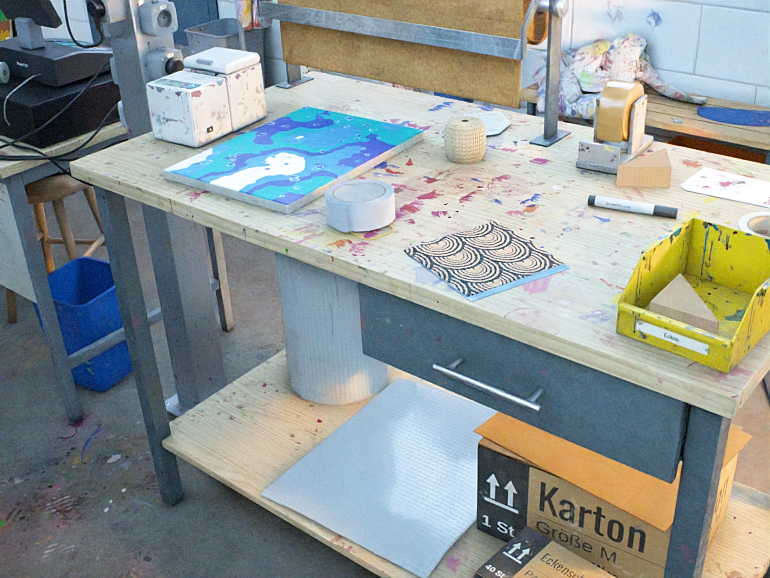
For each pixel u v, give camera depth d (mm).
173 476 2162
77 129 2244
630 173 1538
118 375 2649
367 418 2126
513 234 1404
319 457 2017
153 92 1789
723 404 1043
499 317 1211
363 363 2154
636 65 3233
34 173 2181
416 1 1746
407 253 1371
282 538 2087
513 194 1541
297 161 1664
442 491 1884
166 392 2604
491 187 1570
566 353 1163
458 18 1706
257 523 2133
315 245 1410
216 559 2040
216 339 2448
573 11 3468
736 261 1214
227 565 2023
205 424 2145
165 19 1992
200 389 2455
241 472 1992
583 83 3180
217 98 1799
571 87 3120
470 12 1680
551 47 1656
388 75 1873
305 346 2130
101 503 2214
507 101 1713
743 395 1053
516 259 1336
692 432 1124
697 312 1117
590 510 1609
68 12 5618
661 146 1700
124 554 2064
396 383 2253
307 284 2035
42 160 2171
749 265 1203
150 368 2008
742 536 1759
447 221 1462
